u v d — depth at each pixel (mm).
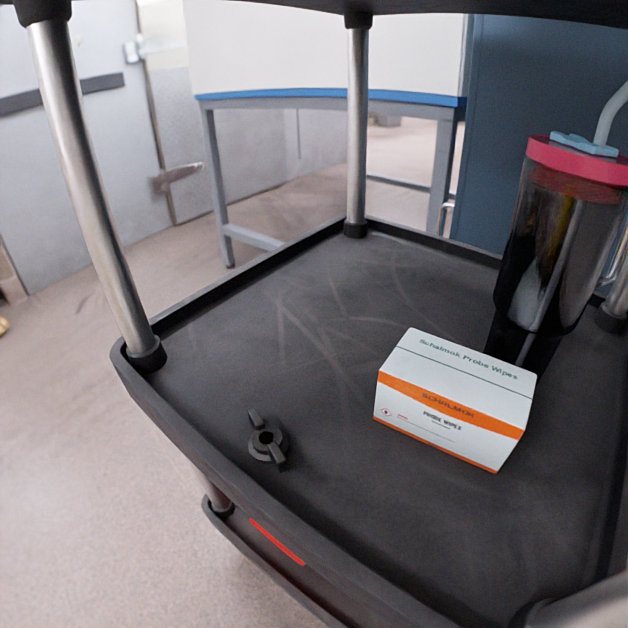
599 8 196
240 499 230
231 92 1043
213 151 1290
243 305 417
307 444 269
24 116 1182
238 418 289
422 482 239
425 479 240
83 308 1404
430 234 515
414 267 480
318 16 725
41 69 166
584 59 329
